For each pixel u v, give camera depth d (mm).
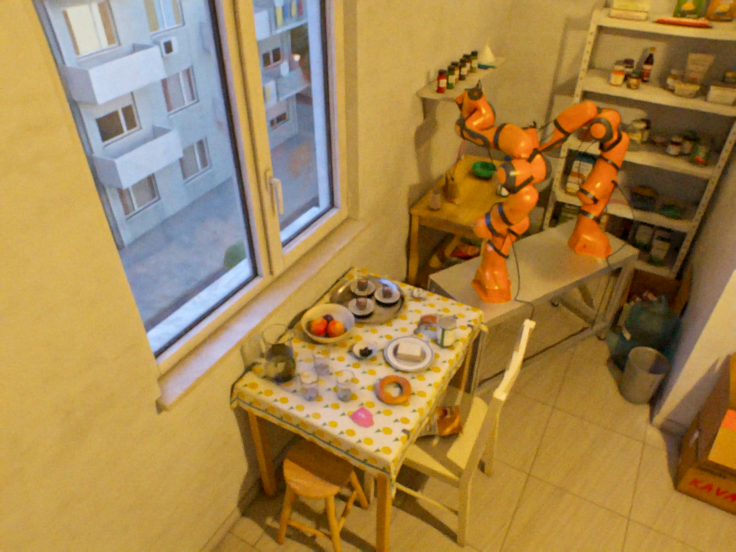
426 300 2308
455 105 3111
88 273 1268
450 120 3115
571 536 2253
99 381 1400
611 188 2621
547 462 2539
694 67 3027
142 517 1733
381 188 2567
